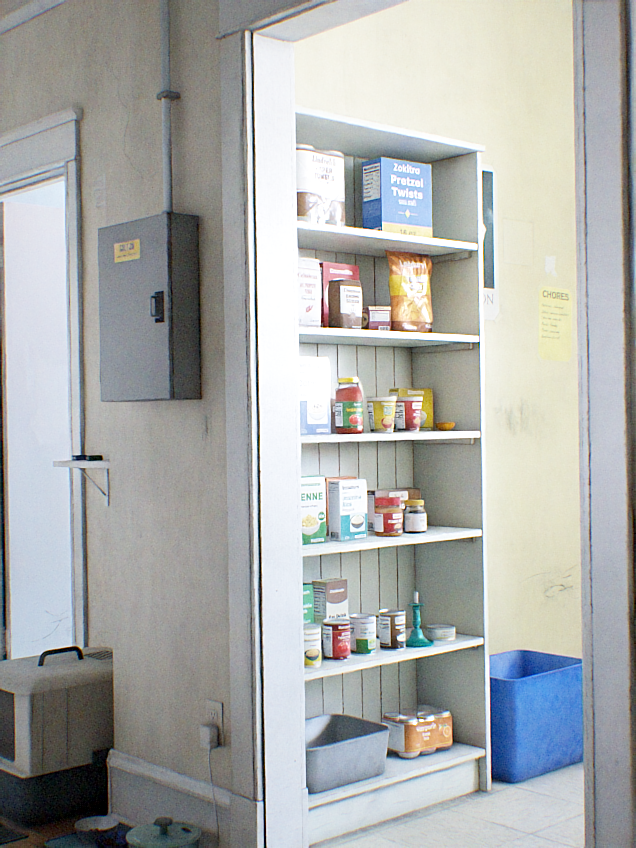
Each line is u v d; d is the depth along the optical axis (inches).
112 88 136.42
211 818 124.01
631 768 86.78
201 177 124.45
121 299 128.58
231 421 120.10
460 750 145.14
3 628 190.64
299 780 121.20
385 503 137.74
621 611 87.09
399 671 151.68
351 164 146.78
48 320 194.57
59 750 136.57
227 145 119.93
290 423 120.75
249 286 117.80
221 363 122.44
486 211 165.83
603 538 88.13
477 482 145.92
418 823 134.57
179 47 126.93
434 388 150.82
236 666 120.09
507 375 168.66
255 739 118.06
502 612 167.57
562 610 176.63
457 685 148.75
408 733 141.49
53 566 194.85
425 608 152.49
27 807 135.29
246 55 117.72
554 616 175.36
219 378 122.72
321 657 134.95
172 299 122.63
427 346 150.84
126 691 136.13
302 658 121.95
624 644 86.95
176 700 129.05
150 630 132.45
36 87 170.79
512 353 169.42
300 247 140.72
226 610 122.43
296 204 121.89
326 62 146.30
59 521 195.66
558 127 176.83
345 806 131.63
